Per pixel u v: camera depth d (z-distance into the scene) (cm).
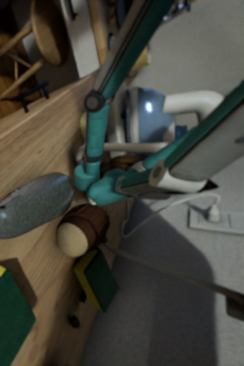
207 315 28.3
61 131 24.8
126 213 47.7
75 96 27.4
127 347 29.5
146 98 31.5
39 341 21.8
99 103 10.9
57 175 18.2
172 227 42.7
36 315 21.4
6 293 14.8
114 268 41.1
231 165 49.3
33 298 20.9
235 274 30.7
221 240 35.8
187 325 28.4
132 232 44.0
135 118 33.3
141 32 7.6
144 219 48.1
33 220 15.5
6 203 15.1
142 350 28.4
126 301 34.8
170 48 81.9
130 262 40.5
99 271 27.0
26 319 16.6
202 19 72.0
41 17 75.3
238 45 70.3
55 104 23.6
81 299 27.6
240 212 37.8
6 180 17.8
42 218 16.1
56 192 16.7
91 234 21.0
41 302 22.0
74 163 27.4
